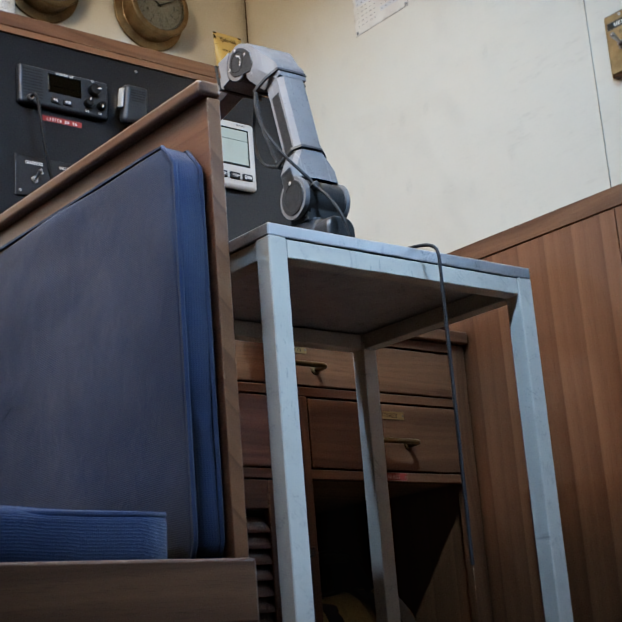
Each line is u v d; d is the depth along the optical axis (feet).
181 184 5.115
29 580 4.214
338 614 7.261
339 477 7.000
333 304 6.290
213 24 9.841
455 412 5.412
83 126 8.280
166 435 4.981
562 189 7.390
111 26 9.232
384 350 7.443
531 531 7.308
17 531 4.314
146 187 5.258
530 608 7.257
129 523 4.595
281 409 5.005
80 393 5.513
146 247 5.196
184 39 9.625
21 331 6.017
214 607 4.624
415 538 7.922
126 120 8.351
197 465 4.843
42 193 6.215
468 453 7.657
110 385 5.323
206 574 4.638
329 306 6.320
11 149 7.908
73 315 5.650
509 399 7.539
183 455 4.871
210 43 9.774
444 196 8.138
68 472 5.530
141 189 5.289
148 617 4.450
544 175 7.507
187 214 5.091
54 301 5.790
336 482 7.185
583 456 7.077
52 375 5.747
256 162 9.116
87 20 9.113
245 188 8.924
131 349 5.213
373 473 6.713
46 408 5.759
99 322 5.450
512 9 7.844
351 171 8.877
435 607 7.730
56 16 8.922
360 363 6.882
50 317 5.813
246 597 4.719
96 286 5.518
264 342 5.129
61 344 5.706
